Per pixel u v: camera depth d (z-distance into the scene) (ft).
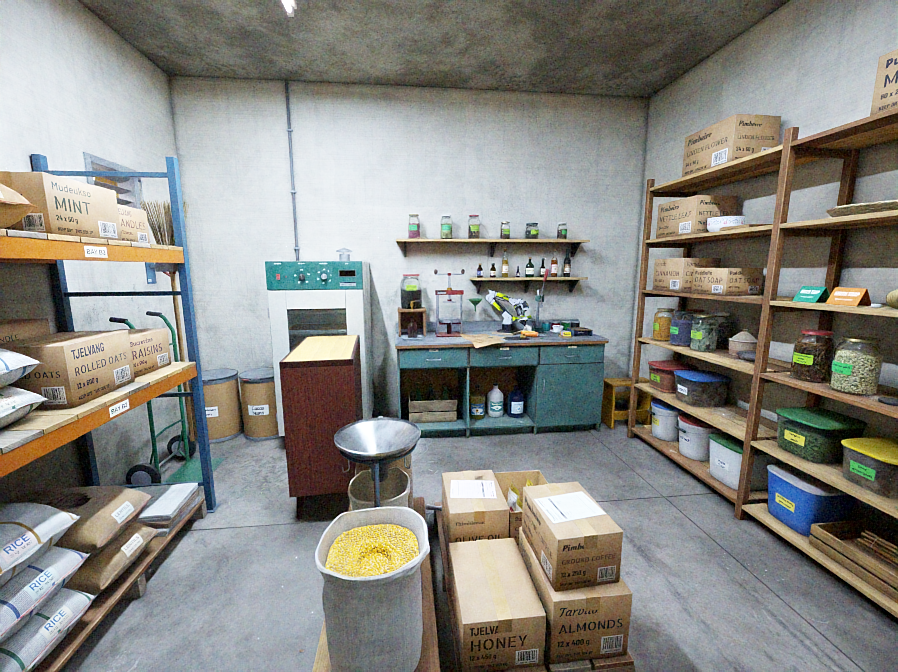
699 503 7.844
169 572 6.090
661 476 8.877
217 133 10.616
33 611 4.110
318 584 5.859
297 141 10.868
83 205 4.959
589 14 7.862
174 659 4.719
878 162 6.110
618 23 8.152
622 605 4.267
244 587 5.803
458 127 11.273
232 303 11.392
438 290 11.124
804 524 6.350
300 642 4.941
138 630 5.101
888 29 5.931
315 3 7.509
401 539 4.507
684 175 8.763
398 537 4.529
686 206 8.725
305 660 4.711
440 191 11.514
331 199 11.219
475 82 10.742
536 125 11.502
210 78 10.380
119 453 8.226
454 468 9.279
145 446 9.058
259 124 10.693
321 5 7.567
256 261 11.273
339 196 11.229
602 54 9.340
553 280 12.340
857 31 6.340
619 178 12.034
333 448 7.063
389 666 3.922
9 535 4.011
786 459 6.377
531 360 10.697
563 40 8.764
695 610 5.380
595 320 12.718
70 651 4.444
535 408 11.011
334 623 3.847
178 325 7.269
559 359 10.782
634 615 5.310
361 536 4.550
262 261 11.291
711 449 8.207
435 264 11.851
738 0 7.435
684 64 9.794
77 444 7.171
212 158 10.704
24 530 4.135
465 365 10.513
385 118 11.020
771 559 6.314
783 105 7.618
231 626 5.163
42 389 4.626
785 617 5.256
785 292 7.673
